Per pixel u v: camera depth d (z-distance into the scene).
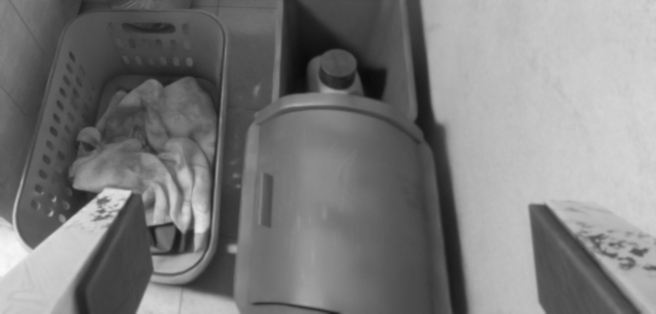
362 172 0.720
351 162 0.729
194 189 1.144
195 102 1.282
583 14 0.435
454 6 0.800
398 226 0.691
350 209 0.696
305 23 1.169
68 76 1.308
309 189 0.730
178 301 1.124
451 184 0.791
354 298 0.640
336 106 0.773
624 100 0.377
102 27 1.354
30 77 1.358
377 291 0.643
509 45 0.587
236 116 1.319
